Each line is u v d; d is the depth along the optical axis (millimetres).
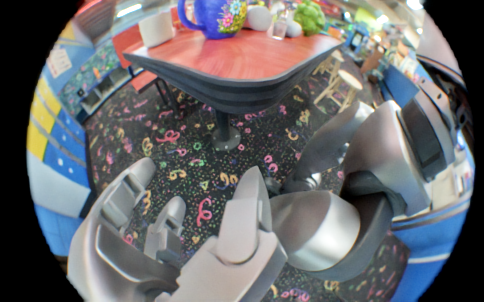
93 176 603
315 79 1572
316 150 293
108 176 654
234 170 826
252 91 103
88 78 642
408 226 401
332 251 68
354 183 104
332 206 91
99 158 703
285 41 189
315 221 91
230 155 874
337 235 73
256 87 99
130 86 1272
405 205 56
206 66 106
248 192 56
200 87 111
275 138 974
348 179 116
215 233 628
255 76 100
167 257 68
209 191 745
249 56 124
